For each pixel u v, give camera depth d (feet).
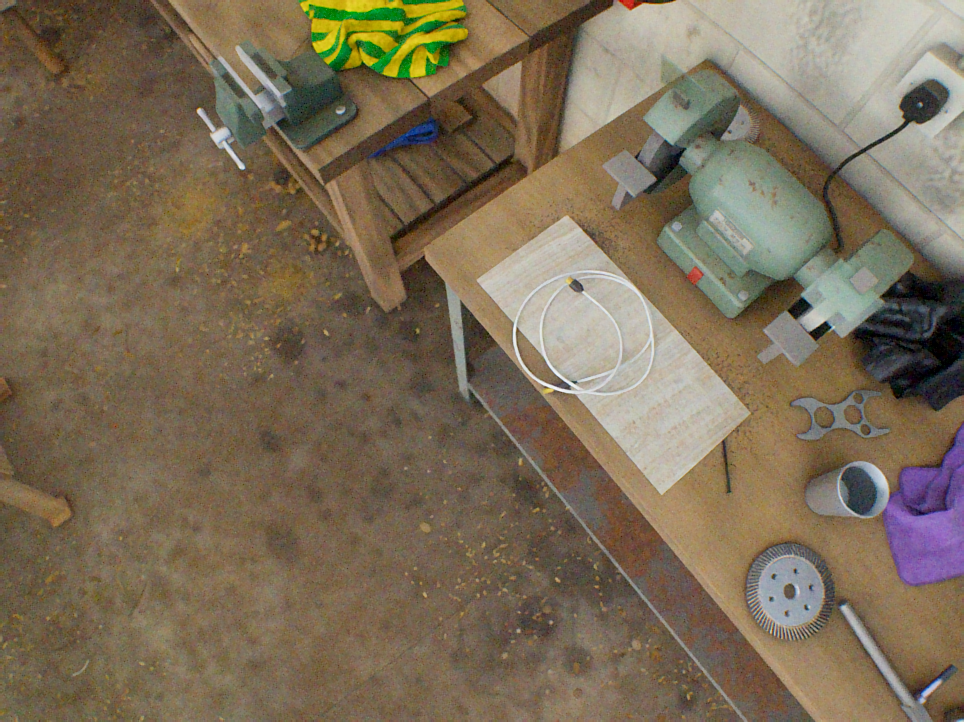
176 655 5.001
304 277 6.044
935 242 2.851
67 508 5.353
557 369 2.768
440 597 5.132
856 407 2.684
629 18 3.657
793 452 2.635
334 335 5.854
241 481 5.454
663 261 2.924
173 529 5.331
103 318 5.968
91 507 5.396
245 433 5.586
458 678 4.929
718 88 2.342
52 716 4.853
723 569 2.495
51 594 5.161
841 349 2.774
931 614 2.407
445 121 5.568
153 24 7.187
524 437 4.868
